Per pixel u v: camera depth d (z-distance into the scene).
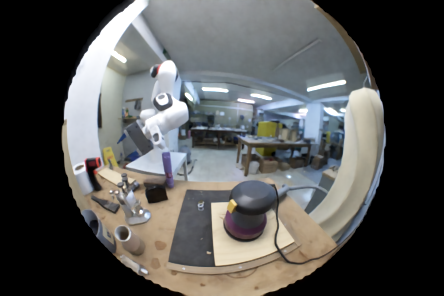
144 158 0.580
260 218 0.154
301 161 2.194
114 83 1.048
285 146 1.969
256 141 1.858
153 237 0.114
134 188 0.251
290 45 0.747
